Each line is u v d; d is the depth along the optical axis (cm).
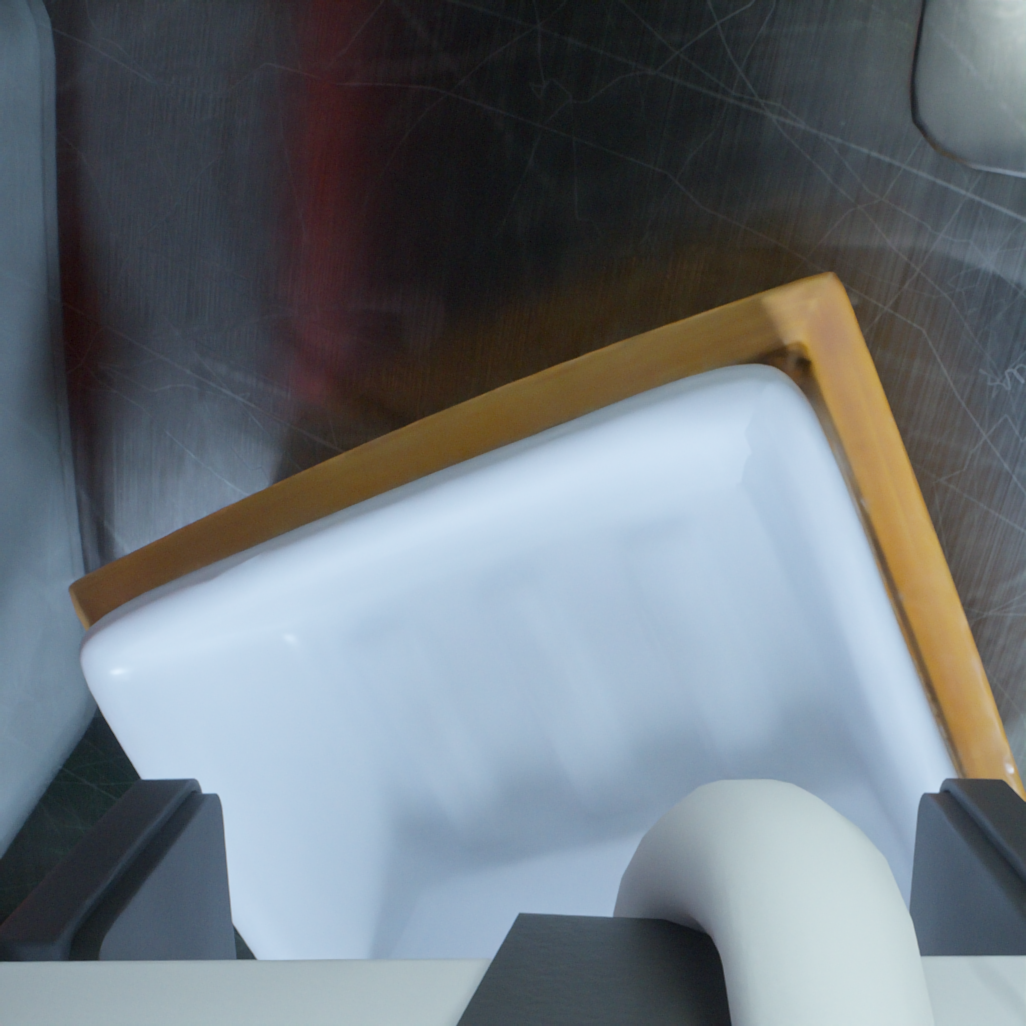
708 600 19.3
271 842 21.1
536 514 17.4
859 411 16.1
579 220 18.5
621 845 22.2
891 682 16.8
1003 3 15.4
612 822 22.1
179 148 18.3
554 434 15.6
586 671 20.4
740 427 15.3
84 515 22.6
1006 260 18.1
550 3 16.6
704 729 20.6
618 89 17.3
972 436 19.7
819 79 16.9
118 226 19.2
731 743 20.5
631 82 17.2
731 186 18.0
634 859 6.1
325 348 20.2
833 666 18.7
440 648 20.7
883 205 17.8
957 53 15.9
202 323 20.2
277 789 21.1
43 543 23.1
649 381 16.2
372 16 16.9
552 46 17.0
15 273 19.9
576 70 17.2
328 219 18.9
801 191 17.9
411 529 16.5
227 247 19.3
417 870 23.2
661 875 5.4
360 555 17.0
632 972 5.1
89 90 17.8
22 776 26.6
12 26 17.1
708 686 20.0
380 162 18.3
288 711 21.1
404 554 17.6
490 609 19.8
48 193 18.9
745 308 15.5
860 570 16.0
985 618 21.5
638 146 17.8
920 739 17.2
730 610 19.5
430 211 18.7
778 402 15.0
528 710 21.0
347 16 16.9
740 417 15.1
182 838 10.6
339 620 20.6
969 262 18.2
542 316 19.5
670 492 18.3
